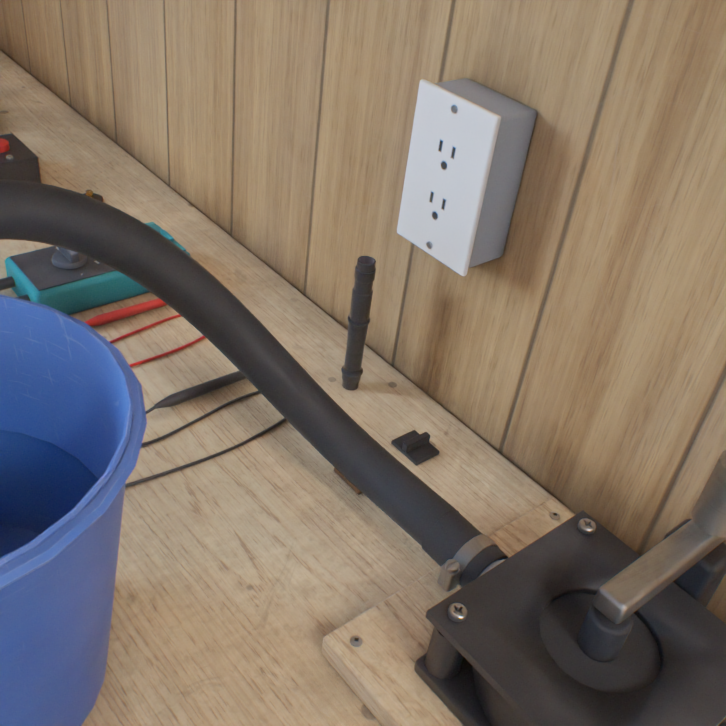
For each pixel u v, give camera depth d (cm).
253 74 81.2
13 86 121.4
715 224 49.3
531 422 66.8
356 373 73.5
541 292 61.5
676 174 50.2
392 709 48.9
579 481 64.8
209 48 85.8
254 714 49.6
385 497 56.9
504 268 63.7
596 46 51.6
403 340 76.3
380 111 68.8
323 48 71.8
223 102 87.0
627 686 45.7
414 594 55.6
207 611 54.8
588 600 50.0
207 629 53.8
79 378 46.1
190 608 54.9
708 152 48.2
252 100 82.7
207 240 92.8
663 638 47.7
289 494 63.9
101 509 35.3
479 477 67.7
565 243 58.4
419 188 61.4
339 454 58.3
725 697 45.1
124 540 58.7
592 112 53.3
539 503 66.2
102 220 49.1
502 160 56.8
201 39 86.4
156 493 62.4
